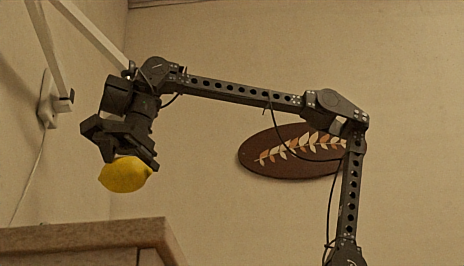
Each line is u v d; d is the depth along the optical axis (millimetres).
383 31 2404
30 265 691
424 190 2012
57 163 1642
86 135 1289
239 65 2386
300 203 2034
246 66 2380
